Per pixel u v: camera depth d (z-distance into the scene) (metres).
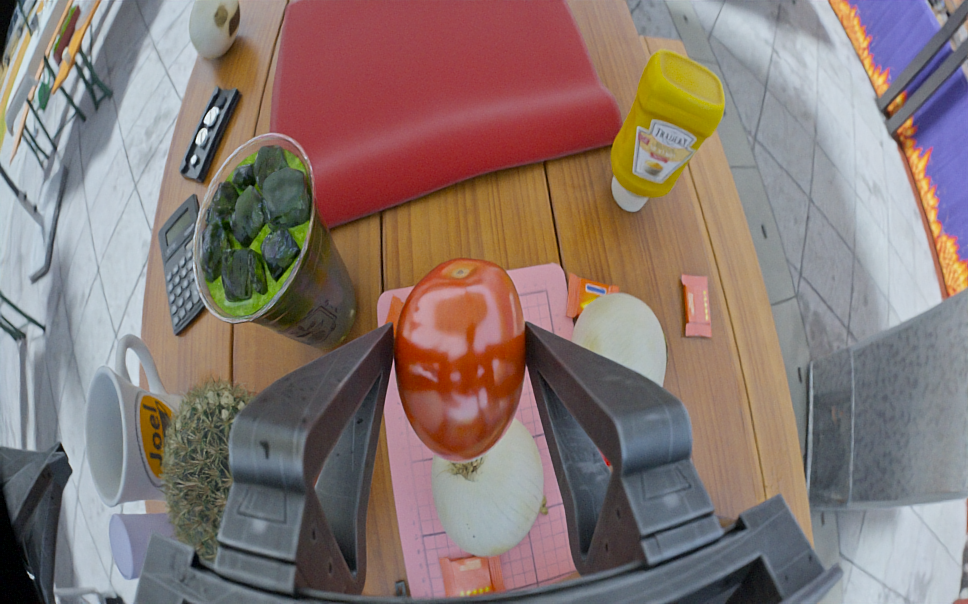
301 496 0.055
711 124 0.273
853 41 2.445
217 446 0.124
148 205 0.848
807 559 0.061
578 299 0.342
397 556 0.250
